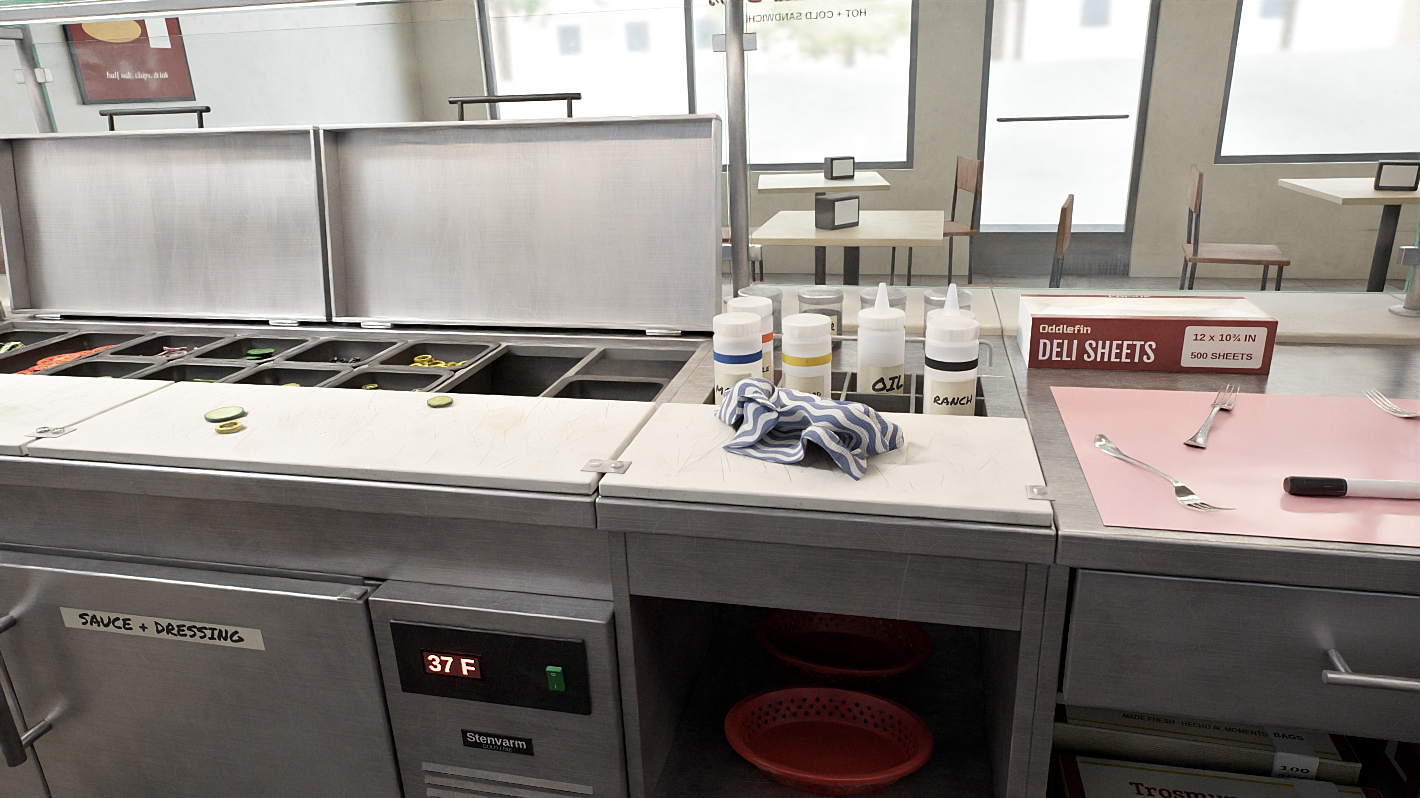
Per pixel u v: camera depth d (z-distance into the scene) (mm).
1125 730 1159
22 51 1793
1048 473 934
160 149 1697
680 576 959
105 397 1240
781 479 907
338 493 988
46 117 1839
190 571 1123
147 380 1309
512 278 1577
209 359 1507
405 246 1614
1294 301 1501
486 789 1100
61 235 1779
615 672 1016
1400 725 818
